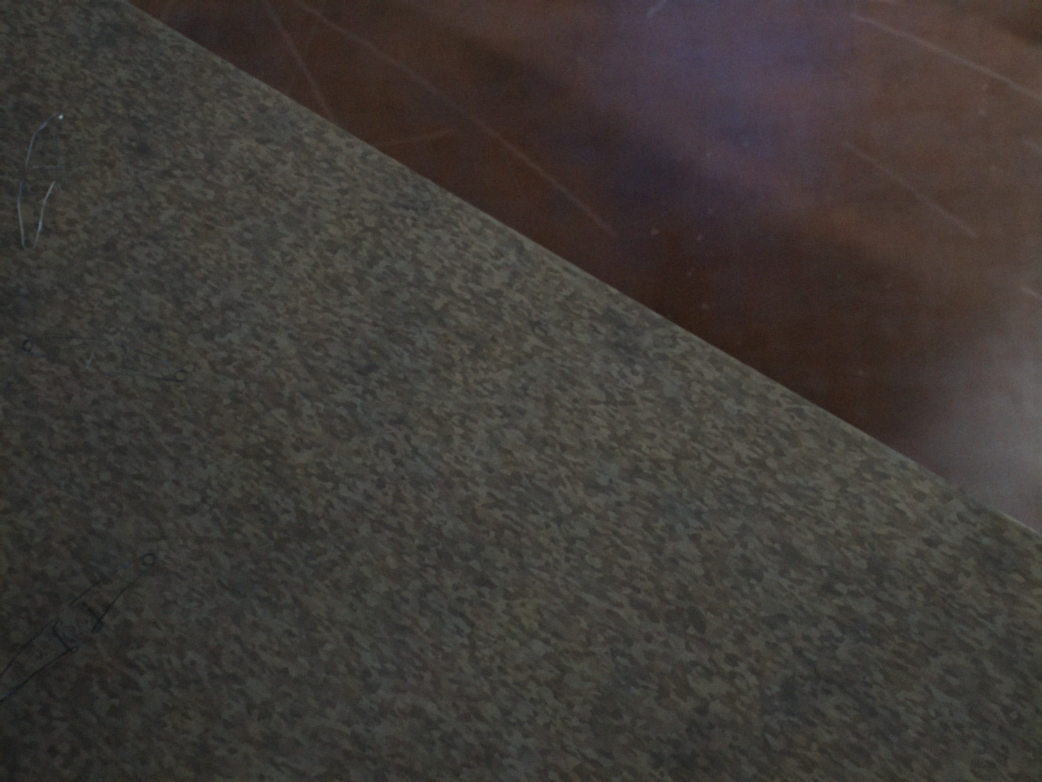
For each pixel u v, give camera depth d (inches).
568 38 27.22
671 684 14.16
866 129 25.90
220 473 15.49
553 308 16.58
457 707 14.07
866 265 24.30
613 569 14.82
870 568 14.79
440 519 15.16
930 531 15.01
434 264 16.94
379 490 15.35
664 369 16.11
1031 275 24.14
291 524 15.16
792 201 25.06
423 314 16.56
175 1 27.84
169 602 14.71
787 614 14.54
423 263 16.95
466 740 13.90
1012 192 25.08
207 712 14.09
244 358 16.27
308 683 14.23
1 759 13.93
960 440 22.49
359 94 26.54
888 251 24.45
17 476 15.51
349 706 14.10
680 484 15.34
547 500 15.26
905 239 24.58
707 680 14.18
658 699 14.09
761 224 24.80
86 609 14.69
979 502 15.18
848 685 14.14
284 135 18.03
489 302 16.64
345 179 17.64
